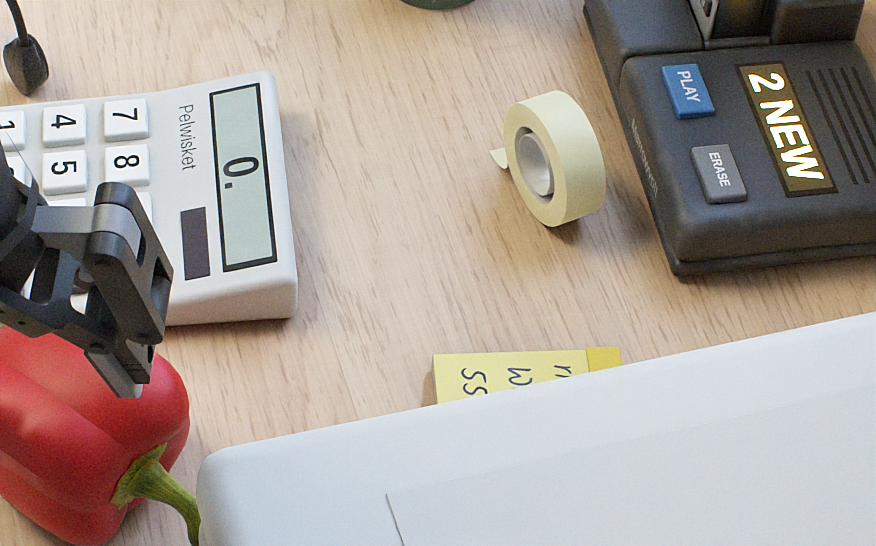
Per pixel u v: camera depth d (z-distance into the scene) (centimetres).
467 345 81.3
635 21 89.2
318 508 52.4
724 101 86.2
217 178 83.1
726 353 56.6
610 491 53.2
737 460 54.1
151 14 93.0
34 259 57.7
